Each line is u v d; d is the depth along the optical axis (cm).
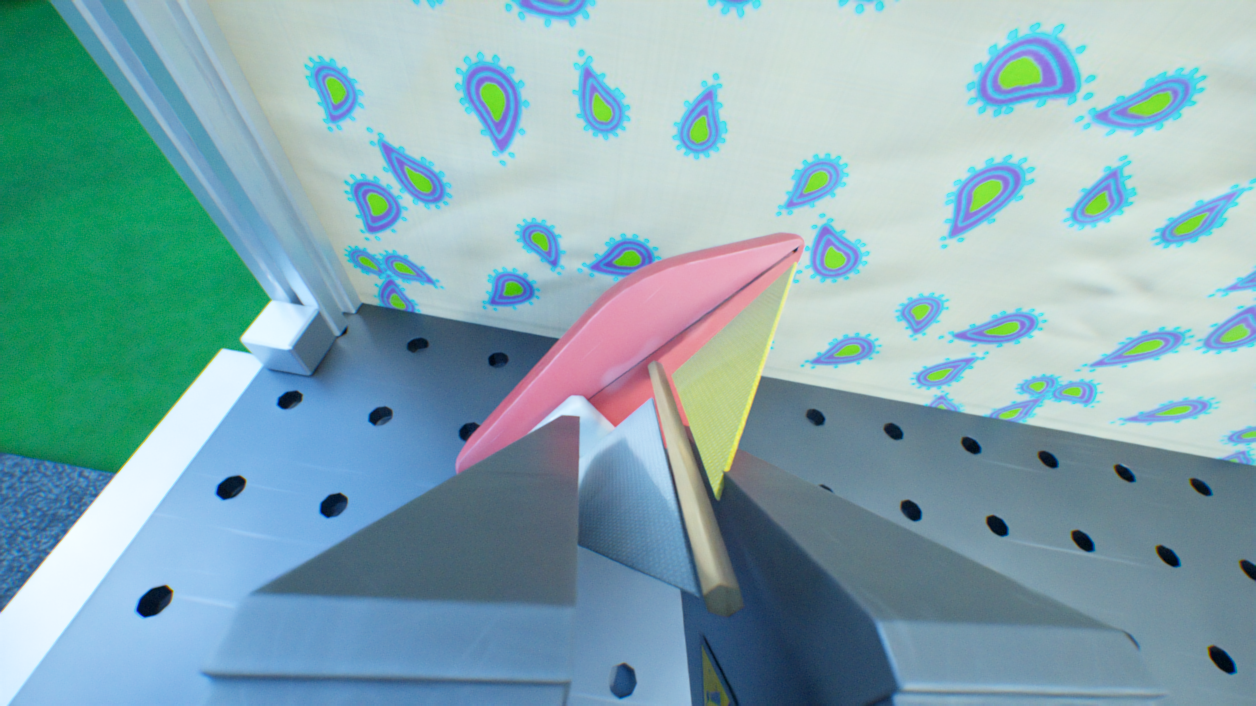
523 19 15.9
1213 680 22.7
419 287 27.8
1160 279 20.6
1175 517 27.8
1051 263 20.7
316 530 21.7
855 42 15.1
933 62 15.3
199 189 20.1
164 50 15.6
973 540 25.4
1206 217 18.2
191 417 24.4
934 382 28.4
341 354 27.3
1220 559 26.5
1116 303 22.0
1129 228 18.9
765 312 12.5
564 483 6.8
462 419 25.9
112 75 16.4
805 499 7.3
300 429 24.4
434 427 25.4
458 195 22.1
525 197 21.7
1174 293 21.1
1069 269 20.8
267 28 17.2
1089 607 24.0
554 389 15.6
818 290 23.8
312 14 16.6
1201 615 24.5
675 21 15.3
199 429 24.1
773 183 19.4
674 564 7.5
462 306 28.7
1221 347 23.2
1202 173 16.9
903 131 17.1
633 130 18.4
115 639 18.6
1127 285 21.1
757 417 28.3
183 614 19.3
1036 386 27.5
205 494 22.1
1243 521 28.2
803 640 5.2
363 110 19.3
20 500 100.5
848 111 16.8
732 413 9.8
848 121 17.1
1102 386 26.7
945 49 15.0
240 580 20.2
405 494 23.2
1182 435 29.3
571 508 5.9
